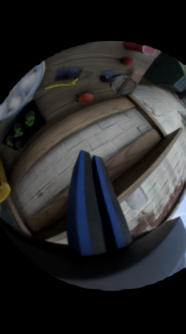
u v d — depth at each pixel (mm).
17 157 211
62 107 250
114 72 181
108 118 442
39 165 317
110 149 418
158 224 429
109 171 338
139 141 395
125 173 329
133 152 377
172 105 793
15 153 183
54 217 250
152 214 427
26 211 235
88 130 404
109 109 383
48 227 219
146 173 196
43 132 284
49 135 292
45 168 326
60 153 355
